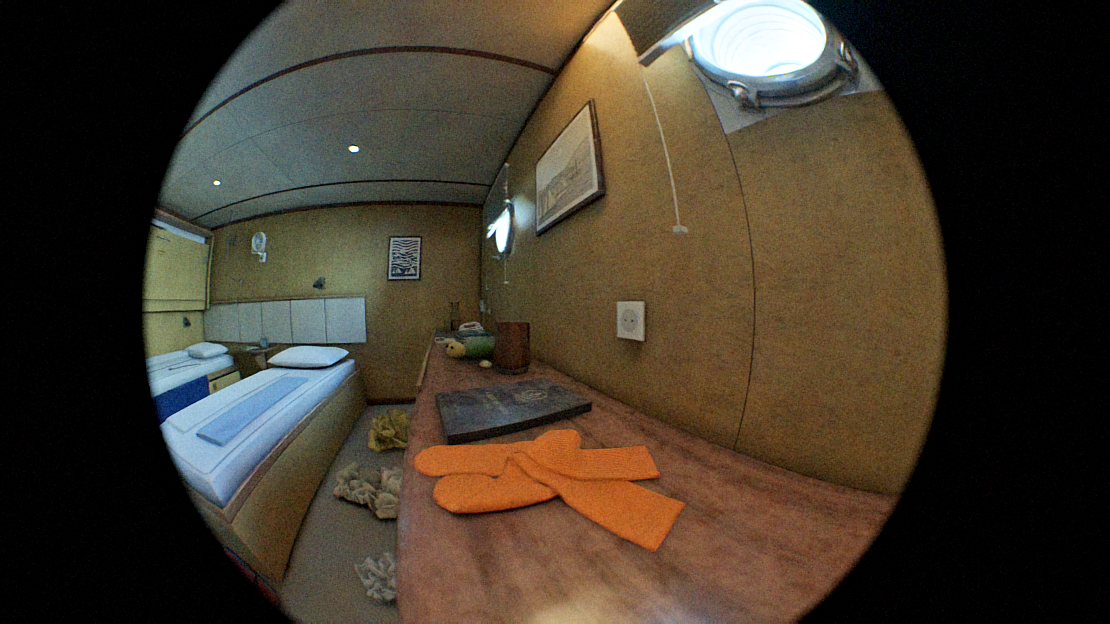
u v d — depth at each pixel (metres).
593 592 0.103
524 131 1.151
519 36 0.541
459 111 0.980
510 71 0.742
